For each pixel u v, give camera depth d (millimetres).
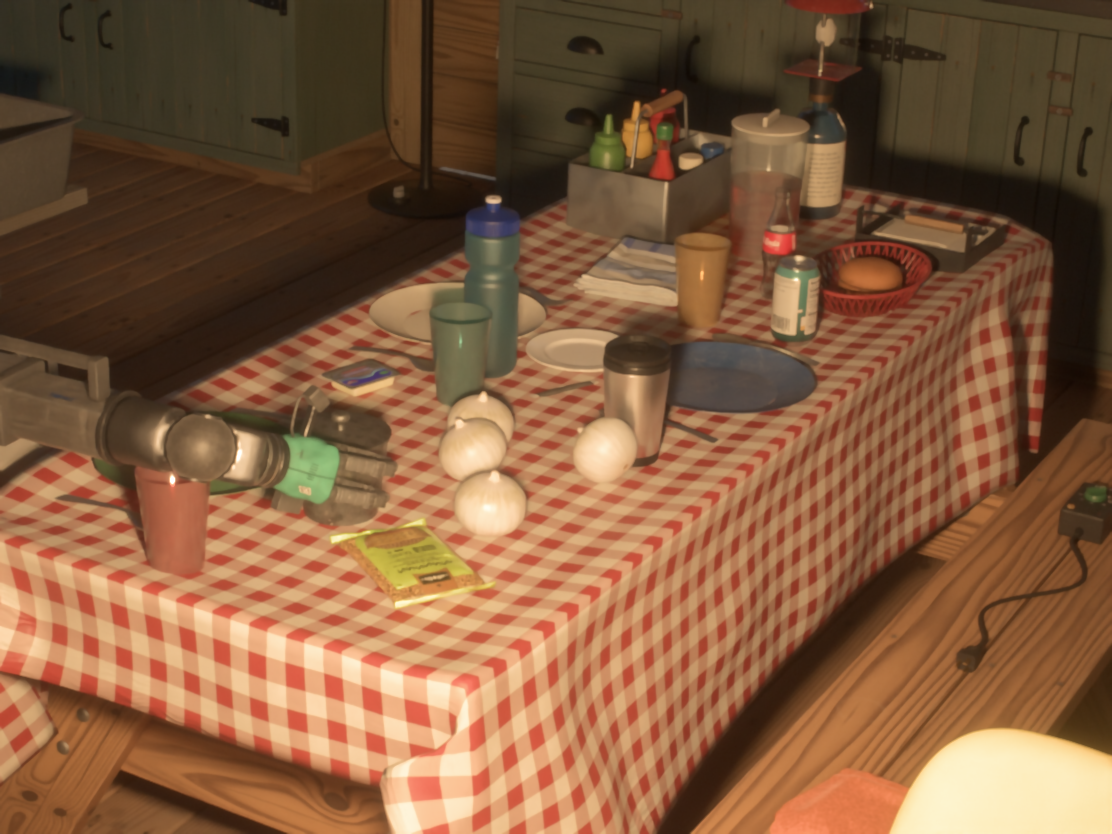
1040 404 3826
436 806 2295
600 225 3641
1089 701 3668
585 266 3505
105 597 2470
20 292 5438
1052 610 3149
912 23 4967
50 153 4632
